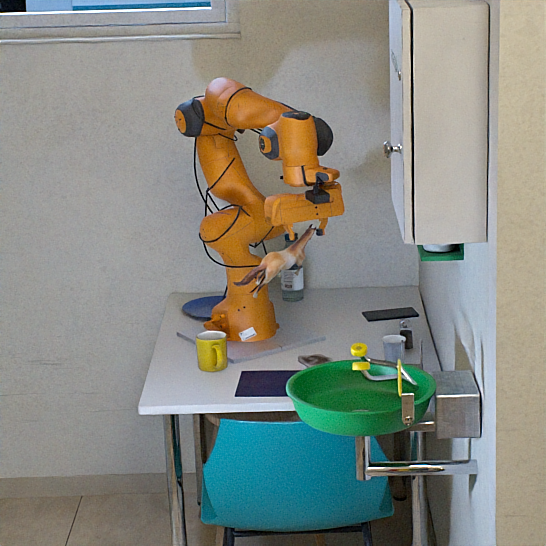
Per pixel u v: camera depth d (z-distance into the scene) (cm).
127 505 454.9
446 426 285.4
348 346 387.1
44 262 438.4
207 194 387.4
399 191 272.5
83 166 428.5
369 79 418.9
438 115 257.1
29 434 457.0
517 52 241.3
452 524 358.4
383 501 351.5
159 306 442.5
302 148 338.4
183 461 459.4
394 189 288.2
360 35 414.9
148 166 428.2
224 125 380.4
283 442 323.8
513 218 250.6
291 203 342.3
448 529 370.2
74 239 435.9
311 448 324.9
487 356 271.7
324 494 330.9
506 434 263.9
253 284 386.0
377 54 416.5
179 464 362.5
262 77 419.1
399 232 433.8
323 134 349.4
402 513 442.5
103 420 455.2
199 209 432.3
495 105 247.9
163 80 419.8
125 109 422.8
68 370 449.8
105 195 431.3
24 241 436.3
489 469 276.0
